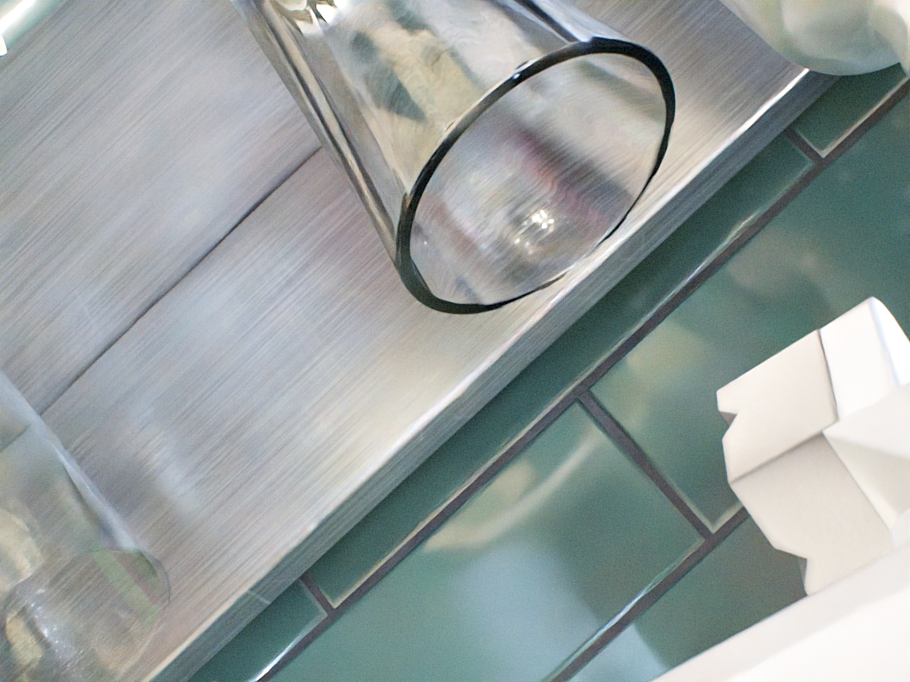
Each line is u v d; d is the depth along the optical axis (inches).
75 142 23.99
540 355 25.70
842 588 4.77
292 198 26.47
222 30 24.13
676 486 24.50
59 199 24.49
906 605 4.52
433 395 24.79
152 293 26.67
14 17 21.83
